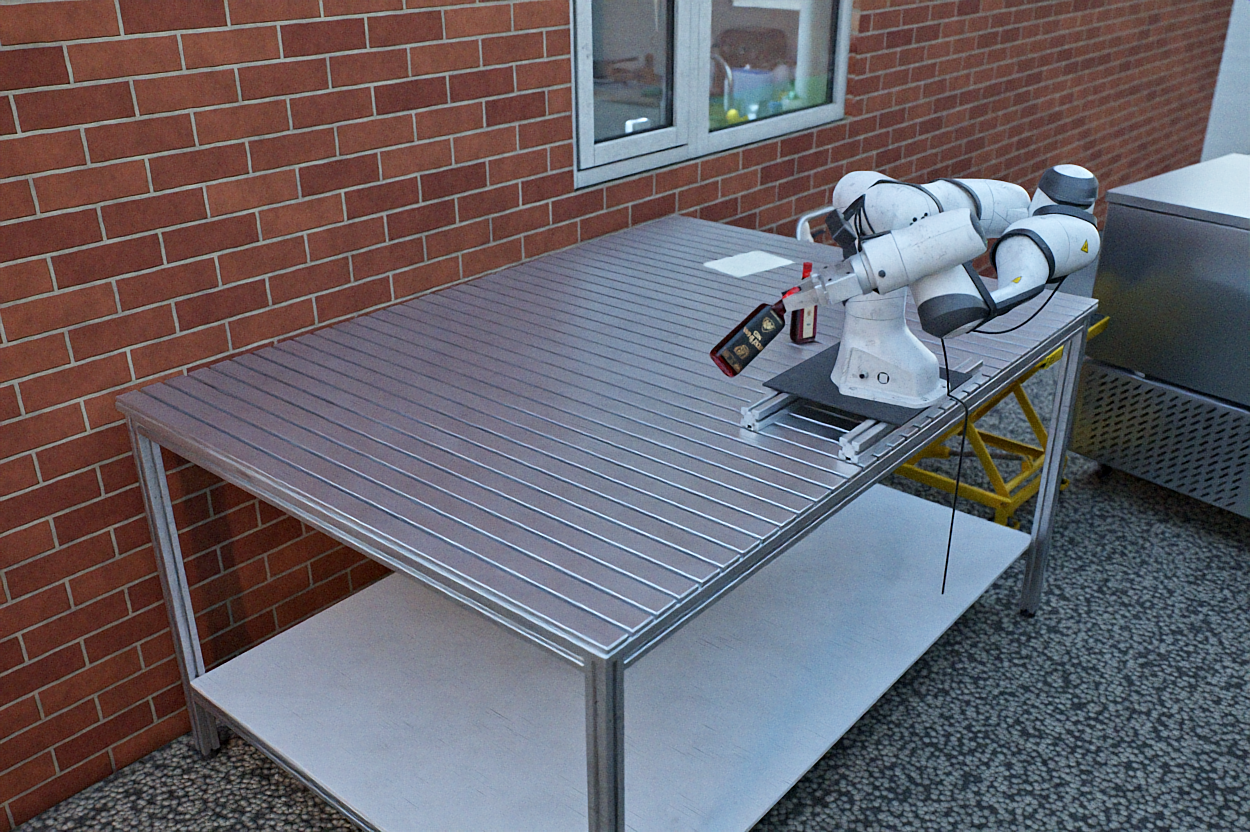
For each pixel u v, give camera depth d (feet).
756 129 12.515
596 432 6.796
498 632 8.734
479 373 7.655
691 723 7.756
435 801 7.104
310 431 6.879
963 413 7.431
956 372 7.213
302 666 8.365
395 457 6.512
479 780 7.270
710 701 7.966
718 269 9.745
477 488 6.162
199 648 8.200
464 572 5.394
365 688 8.126
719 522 5.825
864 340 6.833
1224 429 11.223
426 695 8.050
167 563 7.801
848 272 5.670
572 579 5.332
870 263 5.642
